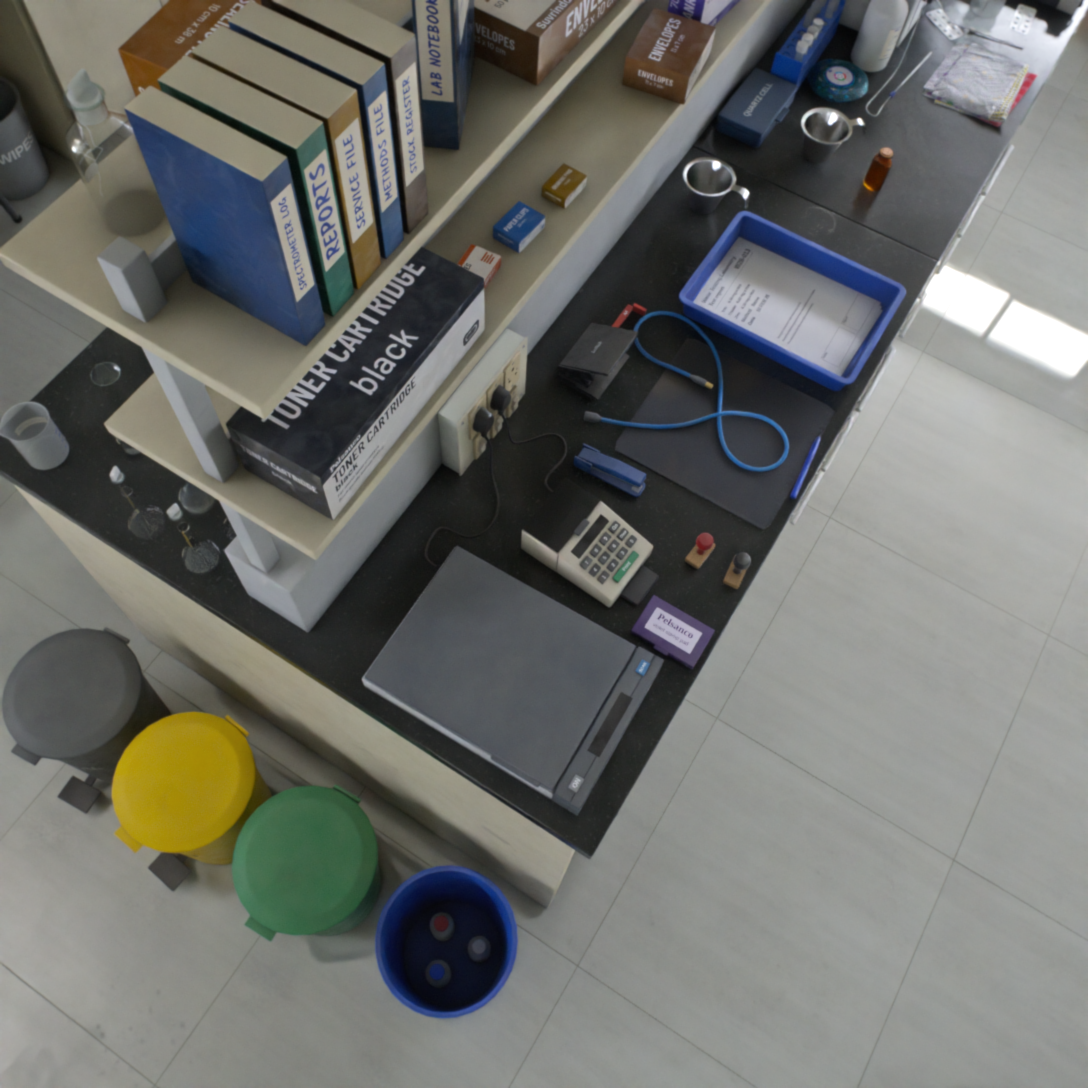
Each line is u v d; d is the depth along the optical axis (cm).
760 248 193.7
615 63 154.7
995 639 253.1
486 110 107.0
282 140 76.6
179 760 196.0
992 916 223.6
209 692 240.0
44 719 198.8
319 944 216.3
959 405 284.3
